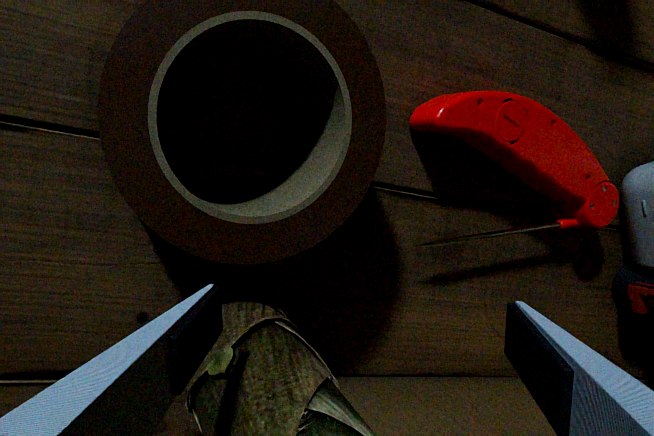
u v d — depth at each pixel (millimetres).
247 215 175
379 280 254
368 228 242
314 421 115
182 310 107
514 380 291
